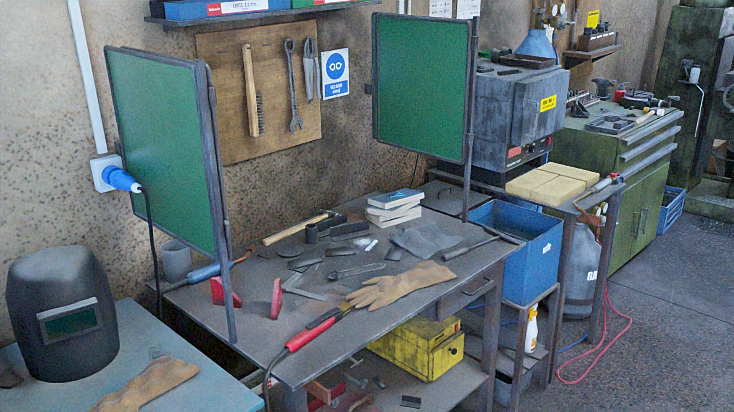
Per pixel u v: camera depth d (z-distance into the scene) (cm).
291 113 213.9
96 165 167.1
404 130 228.3
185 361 149.5
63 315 134.1
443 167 272.5
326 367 149.4
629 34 400.8
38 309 134.5
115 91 163.1
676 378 265.5
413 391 221.2
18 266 137.4
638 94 344.5
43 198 162.9
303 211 232.8
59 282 135.2
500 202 247.5
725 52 398.8
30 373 145.6
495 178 254.6
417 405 214.0
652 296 326.0
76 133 164.4
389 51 221.9
